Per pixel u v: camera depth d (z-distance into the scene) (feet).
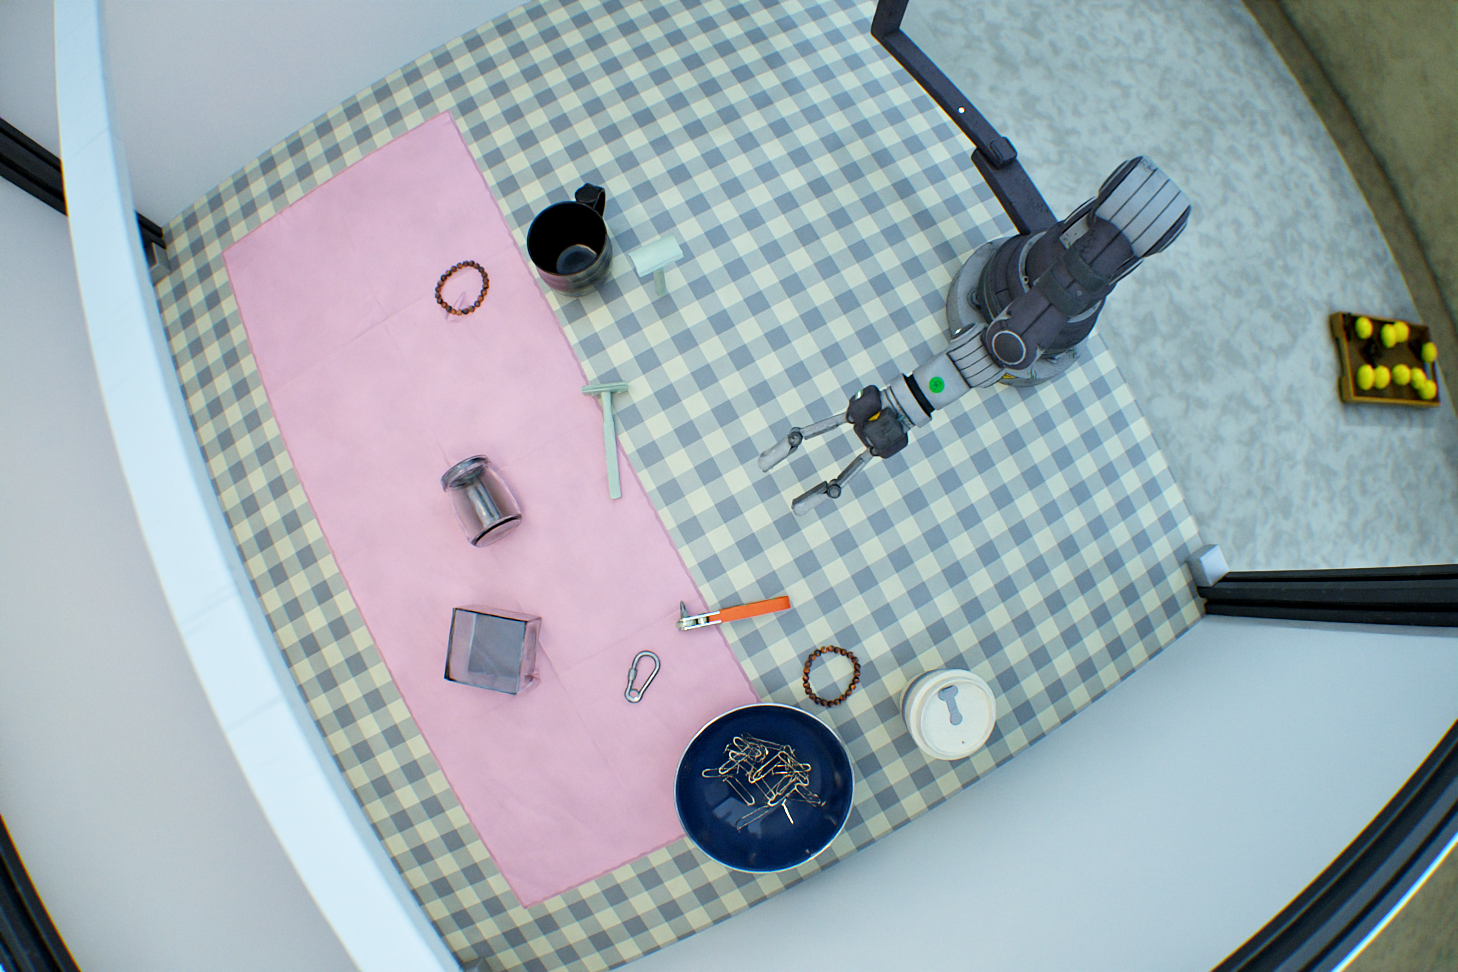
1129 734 2.439
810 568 2.943
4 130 1.883
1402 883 0.933
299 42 2.641
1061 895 1.800
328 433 2.983
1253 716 1.981
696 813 2.727
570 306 3.042
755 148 3.119
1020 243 2.572
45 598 1.662
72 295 2.337
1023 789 2.555
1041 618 2.926
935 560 2.949
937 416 3.006
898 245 3.078
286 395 2.999
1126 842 1.845
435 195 3.090
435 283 3.049
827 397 3.011
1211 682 2.374
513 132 3.124
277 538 2.939
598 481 2.970
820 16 3.197
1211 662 2.511
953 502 2.972
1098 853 1.883
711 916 2.797
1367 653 1.784
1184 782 1.929
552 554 2.940
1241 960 1.012
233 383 3.006
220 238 3.077
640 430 2.993
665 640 2.910
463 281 3.049
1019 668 2.906
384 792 2.837
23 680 1.437
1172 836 1.725
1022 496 2.976
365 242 3.068
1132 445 3.000
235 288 3.048
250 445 2.979
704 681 2.895
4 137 1.869
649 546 2.946
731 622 2.921
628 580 2.932
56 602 1.704
